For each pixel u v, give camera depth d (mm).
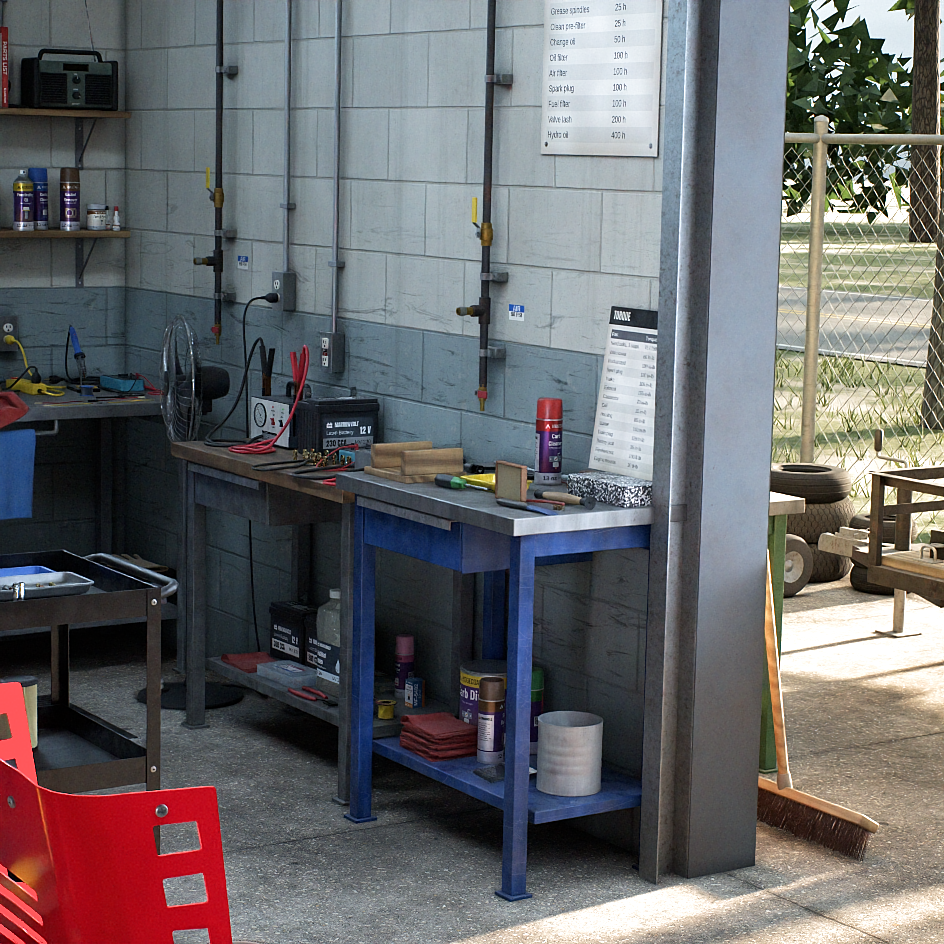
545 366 5804
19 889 2656
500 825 5822
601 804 5356
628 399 5457
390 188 6388
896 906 5259
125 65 7797
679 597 5379
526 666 5181
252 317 7125
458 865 5488
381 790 6116
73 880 2513
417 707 6210
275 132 6931
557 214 5722
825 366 18454
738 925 5104
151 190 7682
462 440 6151
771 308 5338
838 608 8737
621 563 5581
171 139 7532
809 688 7406
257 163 7039
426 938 4975
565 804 5319
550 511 5159
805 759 6529
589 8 5551
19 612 4301
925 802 6118
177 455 6606
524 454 5907
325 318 6739
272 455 6402
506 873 5254
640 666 5541
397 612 6490
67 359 7824
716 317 5250
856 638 8196
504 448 5983
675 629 5385
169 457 7685
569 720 5515
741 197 5245
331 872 5414
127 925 2513
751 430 5353
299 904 5180
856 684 7477
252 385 7152
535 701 5740
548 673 5873
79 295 7818
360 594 5743
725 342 5274
